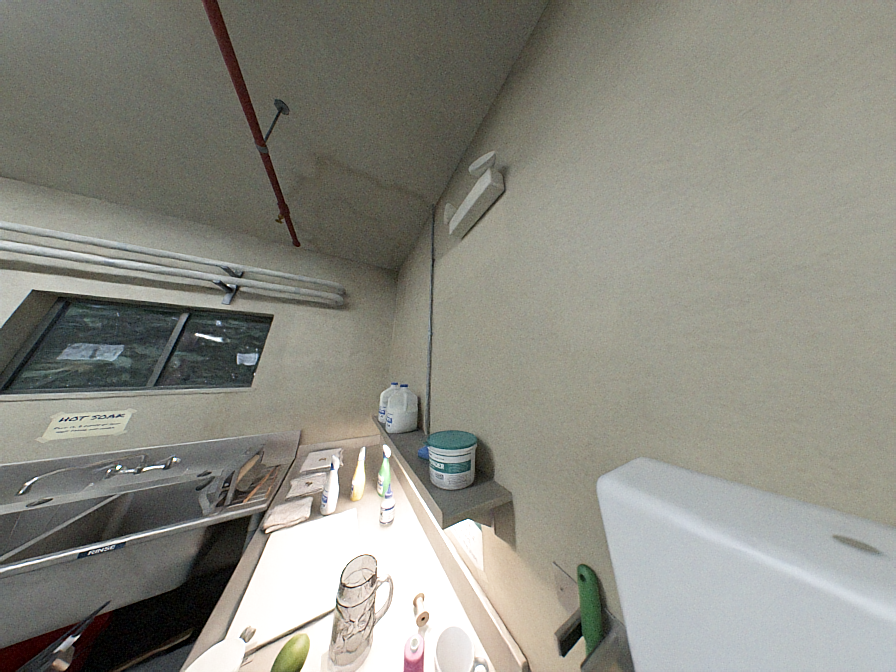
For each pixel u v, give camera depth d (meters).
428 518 0.750
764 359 0.214
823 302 0.192
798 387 0.196
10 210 1.177
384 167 1.156
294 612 0.501
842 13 0.206
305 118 0.931
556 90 0.548
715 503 0.183
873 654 0.106
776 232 0.220
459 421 0.716
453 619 0.493
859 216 0.184
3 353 1.075
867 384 0.171
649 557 0.181
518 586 0.421
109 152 1.071
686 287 0.273
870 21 0.193
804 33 0.224
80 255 1.127
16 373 1.106
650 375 0.291
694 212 0.278
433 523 0.713
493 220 0.724
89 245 1.281
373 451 1.540
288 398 1.524
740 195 0.245
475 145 0.968
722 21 0.283
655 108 0.338
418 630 0.472
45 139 1.010
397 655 0.431
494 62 0.765
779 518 0.164
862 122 0.189
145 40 0.711
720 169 0.263
